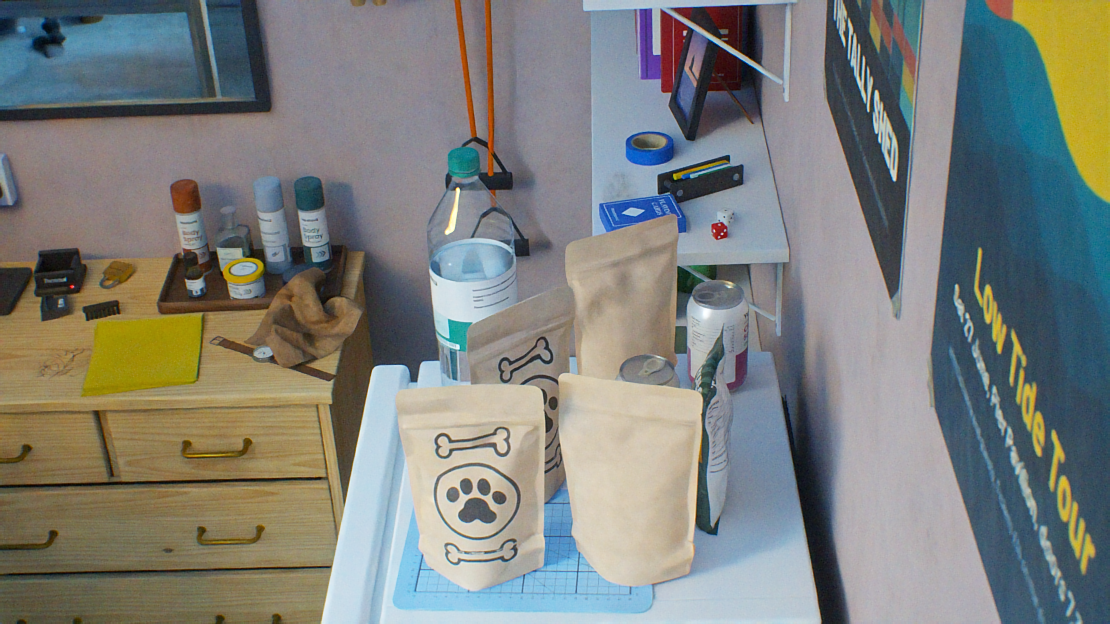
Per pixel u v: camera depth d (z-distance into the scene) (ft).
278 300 8.500
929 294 3.415
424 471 4.745
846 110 4.489
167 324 8.483
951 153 3.121
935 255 3.339
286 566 8.618
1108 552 2.189
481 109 8.745
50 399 8.011
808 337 5.592
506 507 4.743
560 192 9.006
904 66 3.589
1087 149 2.230
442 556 4.864
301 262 9.027
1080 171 2.266
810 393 5.583
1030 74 2.519
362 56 8.593
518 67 8.610
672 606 4.770
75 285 8.874
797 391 5.986
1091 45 2.197
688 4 5.568
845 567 4.835
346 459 8.506
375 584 4.984
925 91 3.393
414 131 8.822
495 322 4.910
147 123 8.827
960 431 3.116
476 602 4.812
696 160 6.747
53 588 8.731
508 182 8.732
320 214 8.733
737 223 6.269
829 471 5.138
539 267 9.268
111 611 8.813
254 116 8.792
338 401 8.316
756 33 7.199
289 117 8.792
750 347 7.406
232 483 8.373
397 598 4.844
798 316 5.879
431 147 8.872
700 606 4.764
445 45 8.550
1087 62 2.218
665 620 4.722
